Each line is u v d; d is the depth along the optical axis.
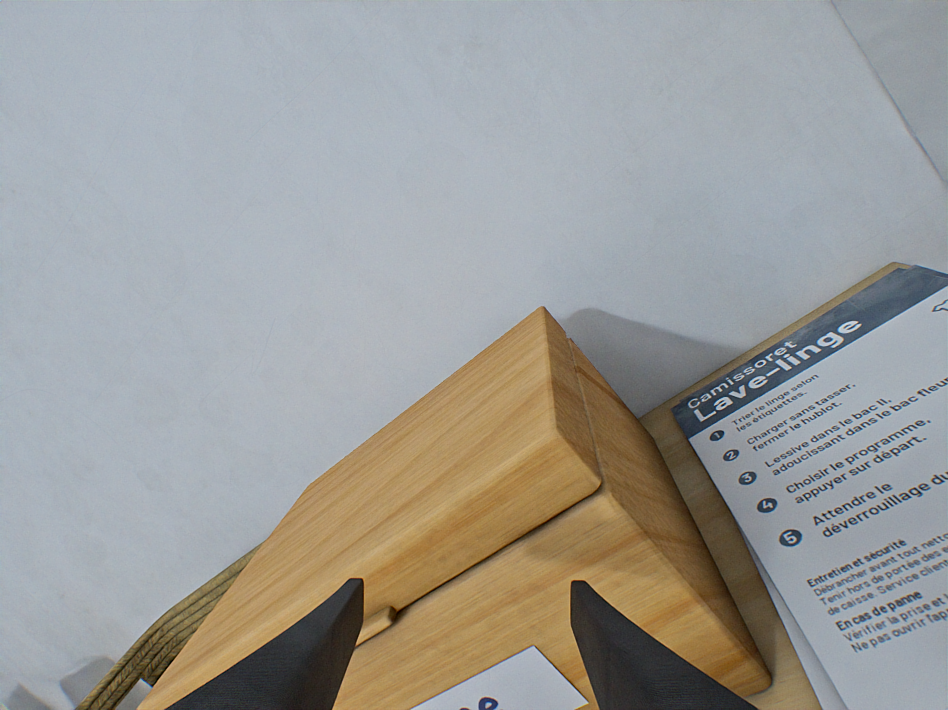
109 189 0.359
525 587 0.158
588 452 0.153
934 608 0.139
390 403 0.381
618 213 0.310
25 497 0.479
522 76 0.293
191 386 0.405
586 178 0.306
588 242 0.319
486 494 0.149
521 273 0.332
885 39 0.243
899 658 0.135
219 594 0.405
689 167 0.295
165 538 0.467
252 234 0.353
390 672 0.177
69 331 0.406
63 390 0.427
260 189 0.341
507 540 0.153
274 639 0.084
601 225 0.314
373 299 0.355
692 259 0.312
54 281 0.392
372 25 0.297
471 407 0.221
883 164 0.280
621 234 0.314
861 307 0.266
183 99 0.329
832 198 0.289
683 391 0.336
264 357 0.385
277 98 0.320
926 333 0.220
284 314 0.370
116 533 0.475
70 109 0.344
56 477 0.463
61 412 0.436
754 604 0.183
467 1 0.285
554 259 0.326
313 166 0.330
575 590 0.110
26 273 0.394
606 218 0.312
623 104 0.290
